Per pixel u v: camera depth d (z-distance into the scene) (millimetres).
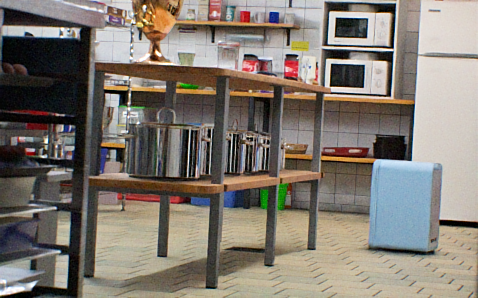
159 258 5857
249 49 9878
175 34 10044
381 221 6752
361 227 8270
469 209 8795
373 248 6892
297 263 5961
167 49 10063
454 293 5171
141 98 10126
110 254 5919
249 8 9876
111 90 9856
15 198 2815
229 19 9745
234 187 5040
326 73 9279
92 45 2918
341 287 5167
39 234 3255
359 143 9644
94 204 5049
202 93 9461
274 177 5757
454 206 8814
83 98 2916
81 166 2919
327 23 9440
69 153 8228
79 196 2920
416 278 5618
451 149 8813
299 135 9772
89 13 2840
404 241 6709
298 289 5041
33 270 3240
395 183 6725
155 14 5153
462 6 8783
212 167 4912
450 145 8814
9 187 2773
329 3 9445
